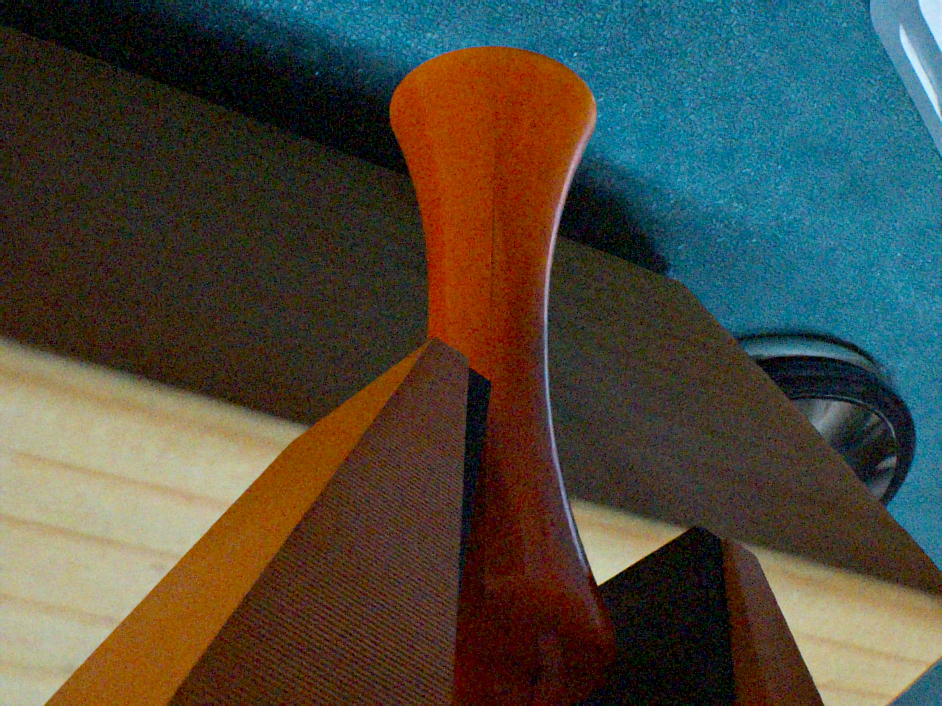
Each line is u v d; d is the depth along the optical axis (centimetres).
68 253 14.7
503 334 9.4
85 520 13.7
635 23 22.4
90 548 13.9
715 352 22.7
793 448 20.7
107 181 16.6
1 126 16.4
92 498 13.5
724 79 23.4
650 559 9.2
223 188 18.2
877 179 25.5
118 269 14.9
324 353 15.7
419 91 11.0
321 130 22.1
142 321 14.3
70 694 6.3
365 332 16.7
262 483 8.2
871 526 19.7
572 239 24.6
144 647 6.0
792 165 24.8
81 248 14.9
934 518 31.8
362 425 7.4
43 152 16.4
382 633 5.8
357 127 22.3
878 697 19.1
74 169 16.5
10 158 15.8
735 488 18.3
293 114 21.8
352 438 7.2
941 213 26.4
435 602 6.3
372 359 16.2
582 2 21.9
